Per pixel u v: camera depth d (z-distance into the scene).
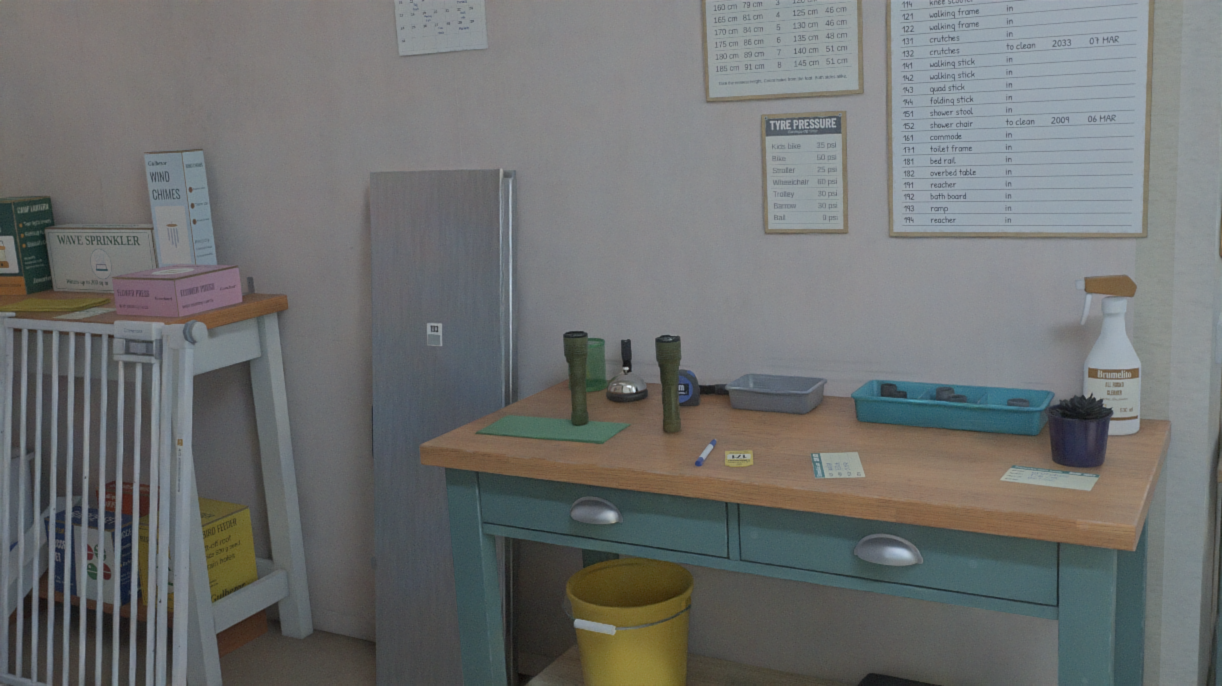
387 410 2.737
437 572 2.702
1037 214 2.082
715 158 2.361
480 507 2.169
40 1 3.215
